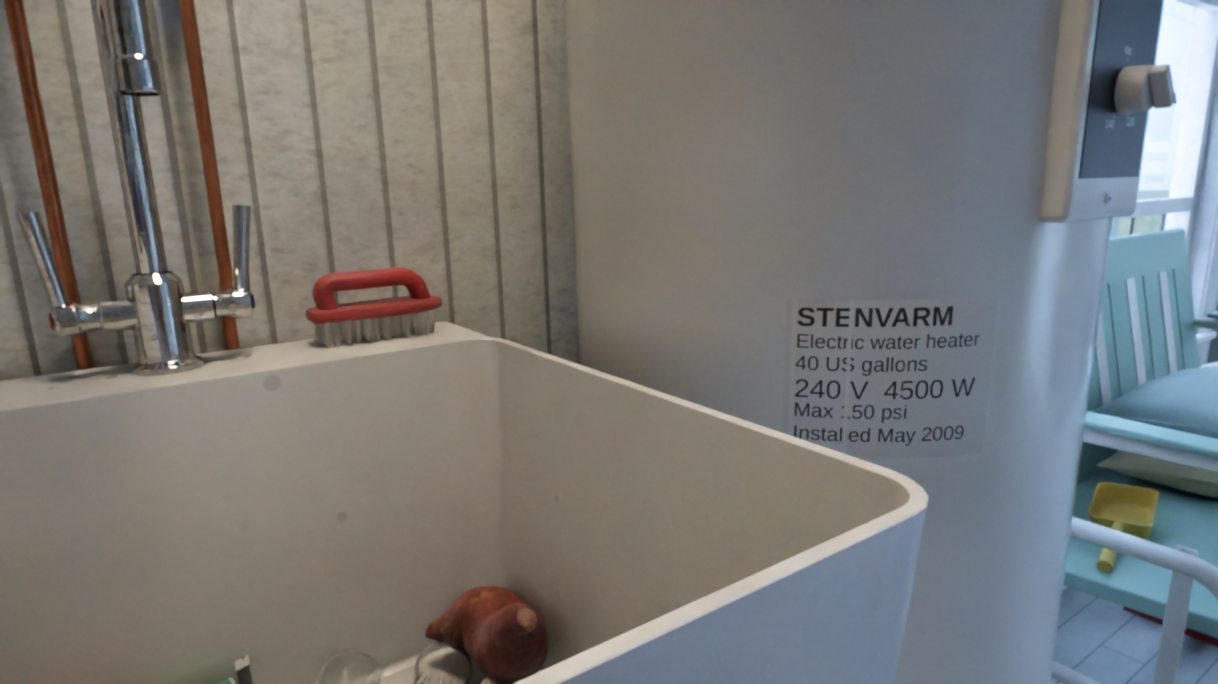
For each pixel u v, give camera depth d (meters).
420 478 0.695
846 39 0.475
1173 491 1.396
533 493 0.668
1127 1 0.491
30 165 0.602
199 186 0.675
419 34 0.766
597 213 0.631
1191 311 1.842
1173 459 0.977
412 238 0.800
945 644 0.576
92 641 0.556
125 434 0.553
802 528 0.405
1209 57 2.198
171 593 0.583
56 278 0.561
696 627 0.246
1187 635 1.587
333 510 0.651
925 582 0.560
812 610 0.286
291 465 0.625
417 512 0.697
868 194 0.494
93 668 0.558
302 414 0.626
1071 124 0.486
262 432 0.609
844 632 0.304
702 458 0.470
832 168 0.495
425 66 0.776
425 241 0.809
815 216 0.505
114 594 0.561
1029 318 0.529
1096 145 0.501
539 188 0.880
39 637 0.536
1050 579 0.622
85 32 0.607
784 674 0.285
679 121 0.537
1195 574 0.922
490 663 0.596
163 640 0.584
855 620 0.307
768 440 0.420
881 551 0.306
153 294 0.587
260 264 0.717
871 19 0.469
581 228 0.672
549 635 0.668
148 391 0.558
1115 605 1.705
